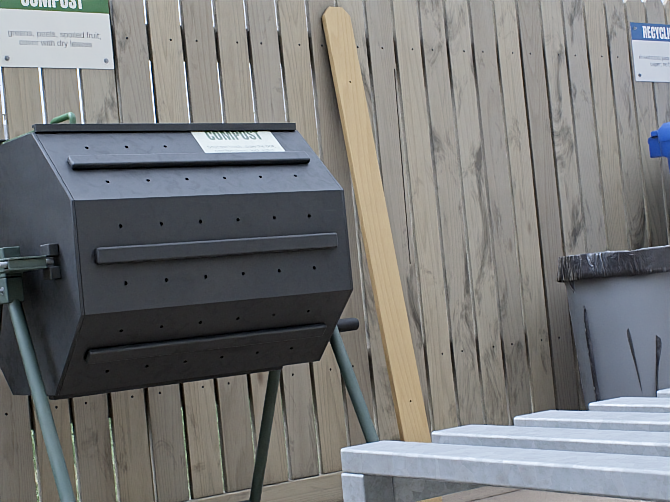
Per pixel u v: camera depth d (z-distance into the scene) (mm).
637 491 814
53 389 2583
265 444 3229
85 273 2473
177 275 2586
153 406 3302
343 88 3661
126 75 3332
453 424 3864
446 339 3874
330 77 3704
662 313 3606
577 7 4309
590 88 4332
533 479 888
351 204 3711
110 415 3249
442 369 3856
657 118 4498
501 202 4045
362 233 3603
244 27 3550
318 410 3591
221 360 2769
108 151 2637
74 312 2483
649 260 3590
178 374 2729
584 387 3810
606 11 4389
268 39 3592
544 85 4193
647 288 3607
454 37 3986
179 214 2599
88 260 2478
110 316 2504
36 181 2589
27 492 3094
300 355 2899
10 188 2697
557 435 1017
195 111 3441
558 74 4233
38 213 2590
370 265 3583
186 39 3442
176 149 2729
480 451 966
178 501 3322
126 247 2511
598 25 4361
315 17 3690
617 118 4379
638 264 3596
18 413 3097
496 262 4013
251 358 2817
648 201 4435
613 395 3681
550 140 4189
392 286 3602
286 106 3620
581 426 1113
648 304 3609
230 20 3526
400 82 3852
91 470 3192
